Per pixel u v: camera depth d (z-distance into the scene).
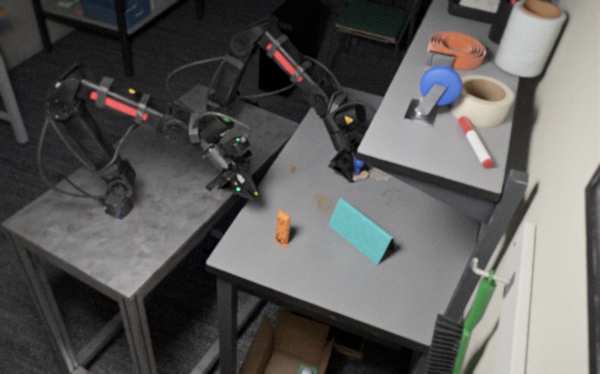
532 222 0.848
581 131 0.732
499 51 1.178
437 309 1.235
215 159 1.263
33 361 2.015
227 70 1.506
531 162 1.019
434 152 0.945
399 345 1.369
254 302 2.120
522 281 0.725
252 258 1.303
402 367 2.116
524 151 1.138
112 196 1.343
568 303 0.561
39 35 3.605
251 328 2.192
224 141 1.682
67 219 1.393
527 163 1.058
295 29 3.154
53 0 3.527
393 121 1.005
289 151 1.618
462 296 1.066
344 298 1.238
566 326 0.545
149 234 1.377
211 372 2.038
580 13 1.016
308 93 1.435
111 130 3.069
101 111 3.194
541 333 0.619
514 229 0.973
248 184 1.307
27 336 2.088
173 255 1.346
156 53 3.738
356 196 1.495
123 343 2.098
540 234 0.773
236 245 1.330
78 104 1.186
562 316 0.567
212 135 1.239
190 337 2.140
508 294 0.765
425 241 1.389
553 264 0.660
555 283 0.628
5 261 2.341
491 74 1.165
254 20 4.226
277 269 1.284
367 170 1.581
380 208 1.467
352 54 3.946
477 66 1.176
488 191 0.884
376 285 1.272
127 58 3.392
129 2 3.499
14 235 1.368
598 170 0.512
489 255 0.975
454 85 0.959
